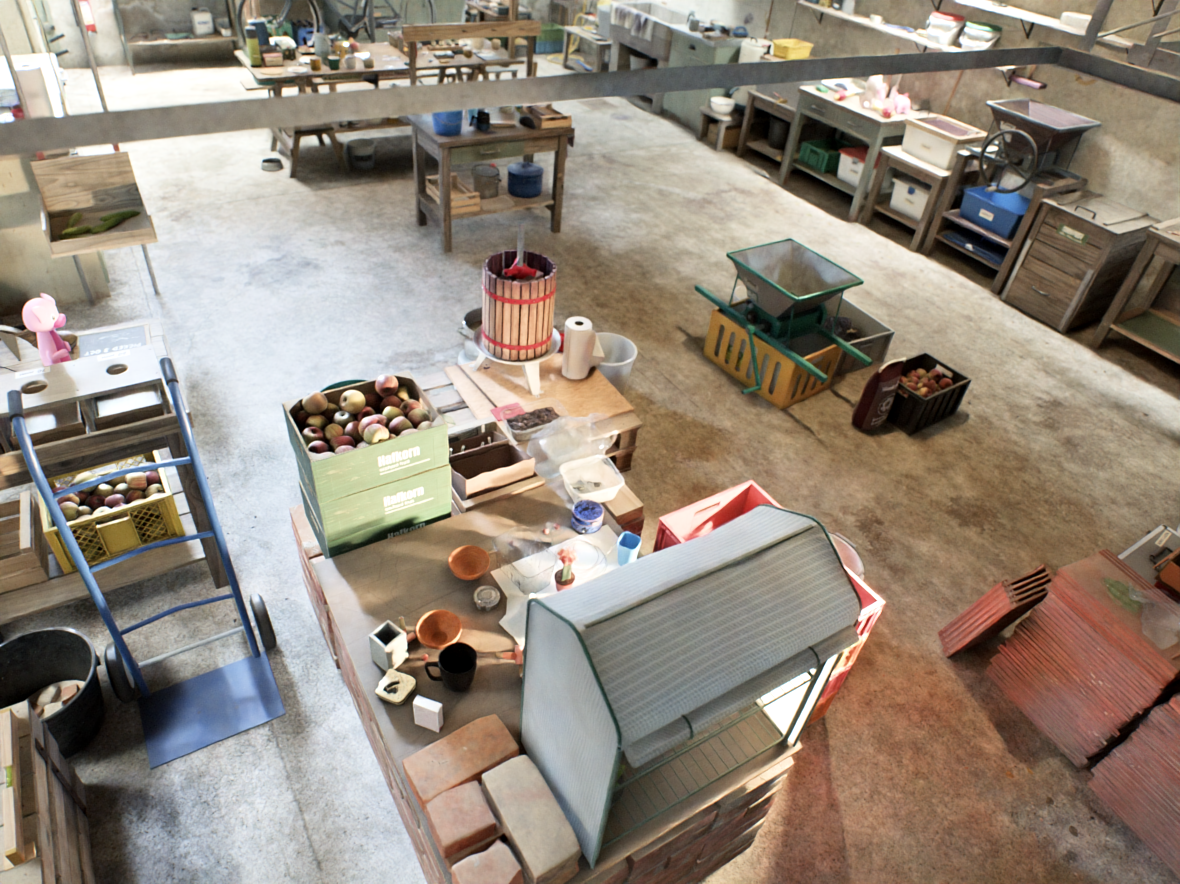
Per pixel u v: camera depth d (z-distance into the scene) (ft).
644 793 5.917
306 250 16.286
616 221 18.741
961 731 8.635
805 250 13.403
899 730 8.587
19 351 8.188
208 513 7.113
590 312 15.226
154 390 7.969
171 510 8.965
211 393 12.262
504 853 5.094
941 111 19.117
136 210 13.212
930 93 19.237
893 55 5.468
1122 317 15.704
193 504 8.424
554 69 29.379
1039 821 7.871
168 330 13.544
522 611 6.990
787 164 21.296
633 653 4.522
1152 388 14.815
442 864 5.392
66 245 11.816
